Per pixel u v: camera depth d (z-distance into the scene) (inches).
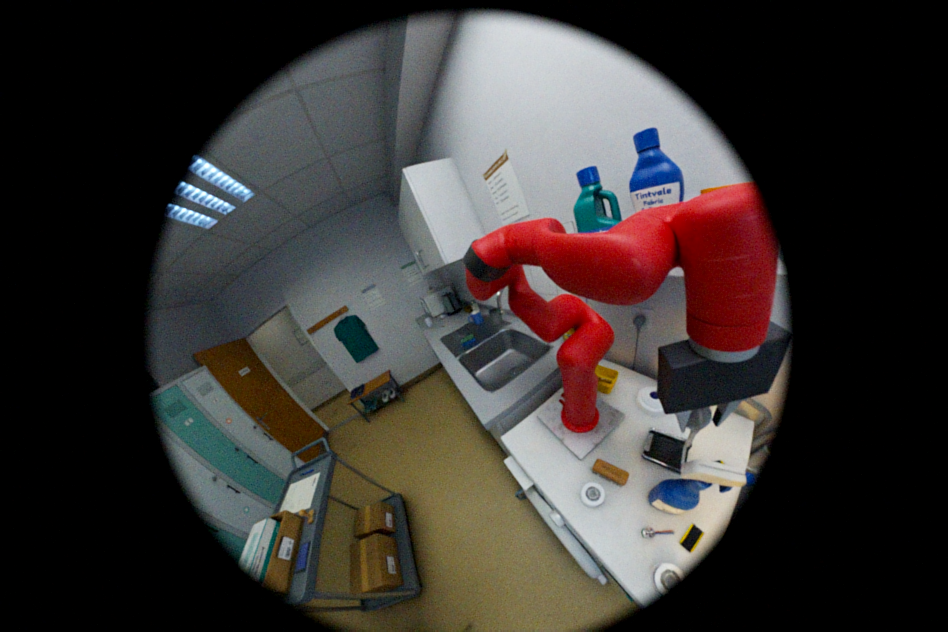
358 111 23.18
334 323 78.13
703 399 4.27
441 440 61.32
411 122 27.77
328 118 20.89
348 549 29.44
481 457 49.75
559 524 11.46
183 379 20.16
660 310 14.84
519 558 22.51
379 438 72.51
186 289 27.36
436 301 78.09
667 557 4.31
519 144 18.05
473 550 26.58
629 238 3.81
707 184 5.66
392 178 51.95
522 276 17.40
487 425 22.39
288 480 24.87
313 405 121.29
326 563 25.00
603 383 21.14
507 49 8.37
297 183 33.84
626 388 18.68
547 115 12.42
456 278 73.56
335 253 69.85
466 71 13.55
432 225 33.97
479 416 23.55
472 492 40.41
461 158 29.12
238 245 36.03
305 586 7.41
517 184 23.23
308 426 73.53
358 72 14.04
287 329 100.73
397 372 99.00
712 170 4.82
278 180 27.88
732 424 7.47
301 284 66.27
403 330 94.44
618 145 9.60
